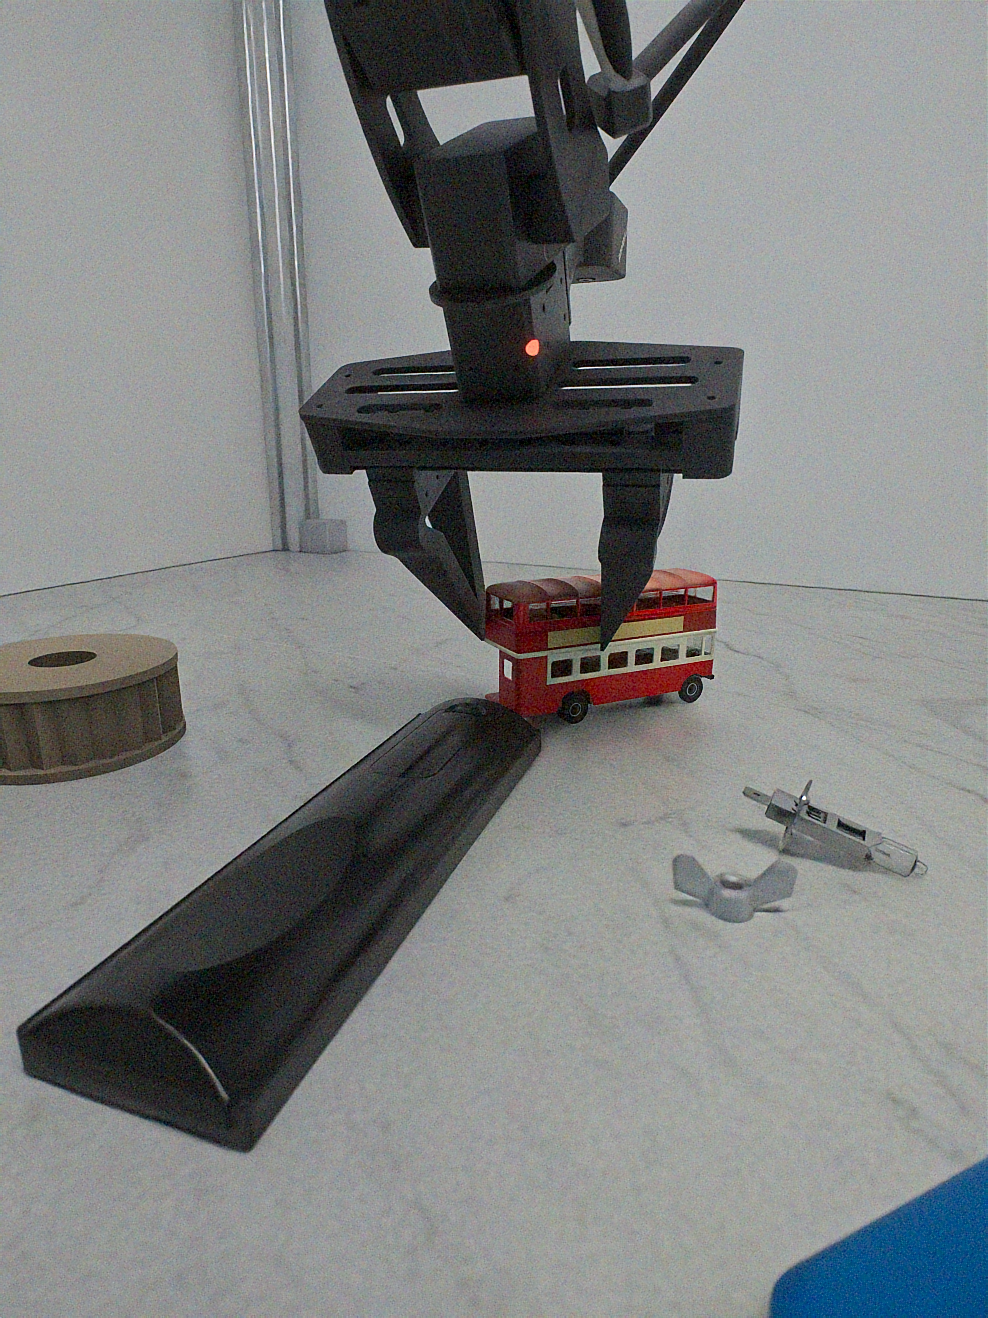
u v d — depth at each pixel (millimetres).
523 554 770
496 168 195
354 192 752
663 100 303
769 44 573
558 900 200
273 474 836
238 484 804
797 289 605
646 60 207
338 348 805
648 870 215
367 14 175
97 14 602
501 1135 132
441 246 216
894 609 568
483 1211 119
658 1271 110
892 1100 139
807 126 576
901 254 570
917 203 558
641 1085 142
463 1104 138
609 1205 120
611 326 676
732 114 595
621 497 247
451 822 217
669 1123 134
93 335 634
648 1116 136
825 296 598
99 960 175
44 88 573
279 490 840
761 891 193
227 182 739
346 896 173
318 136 754
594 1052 150
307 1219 117
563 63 185
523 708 312
